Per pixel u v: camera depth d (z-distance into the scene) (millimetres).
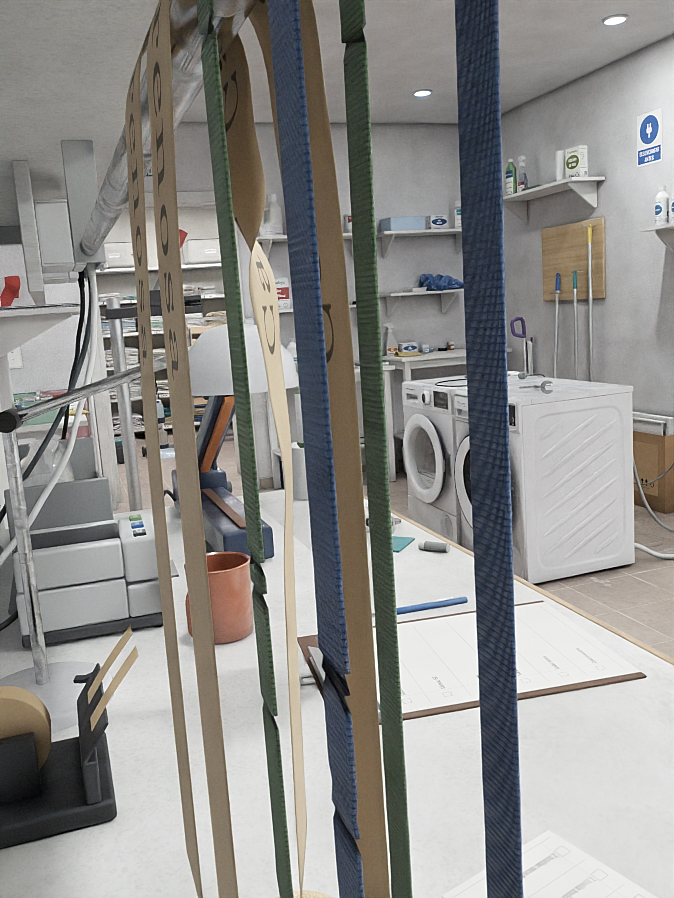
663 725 727
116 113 746
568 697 789
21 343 3137
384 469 175
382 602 186
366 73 162
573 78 5054
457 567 1193
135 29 534
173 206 192
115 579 1018
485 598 138
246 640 981
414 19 3799
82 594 1002
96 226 627
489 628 138
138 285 275
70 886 572
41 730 660
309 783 676
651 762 672
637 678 814
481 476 135
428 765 690
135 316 2365
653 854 563
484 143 122
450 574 1165
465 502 3951
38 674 841
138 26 529
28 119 745
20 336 3133
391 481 5944
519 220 5866
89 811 633
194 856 289
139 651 970
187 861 589
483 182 124
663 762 670
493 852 147
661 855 561
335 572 120
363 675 229
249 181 255
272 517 1558
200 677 241
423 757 702
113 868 588
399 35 4011
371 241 168
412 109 5572
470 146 126
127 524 1086
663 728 722
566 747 702
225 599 962
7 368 3716
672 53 4315
